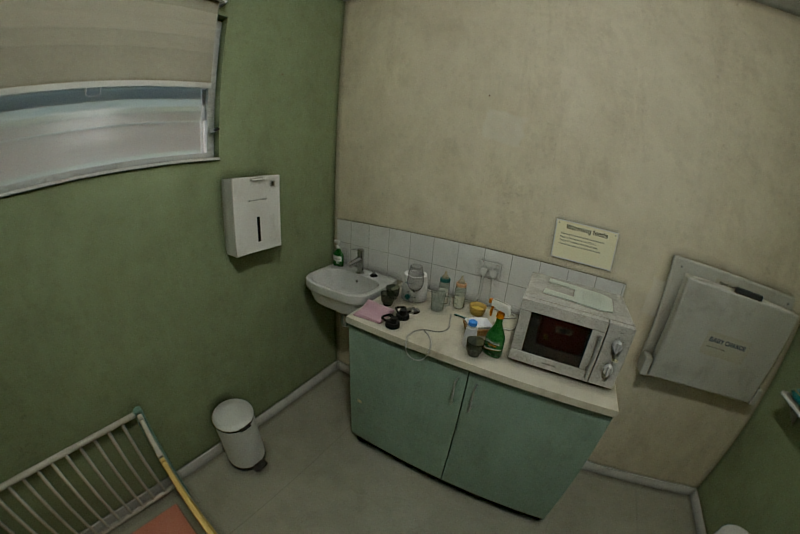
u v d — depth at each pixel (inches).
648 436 46.23
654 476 45.88
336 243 81.27
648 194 38.63
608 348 34.44
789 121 16.64
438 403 49.52
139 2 22.64
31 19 10.83
